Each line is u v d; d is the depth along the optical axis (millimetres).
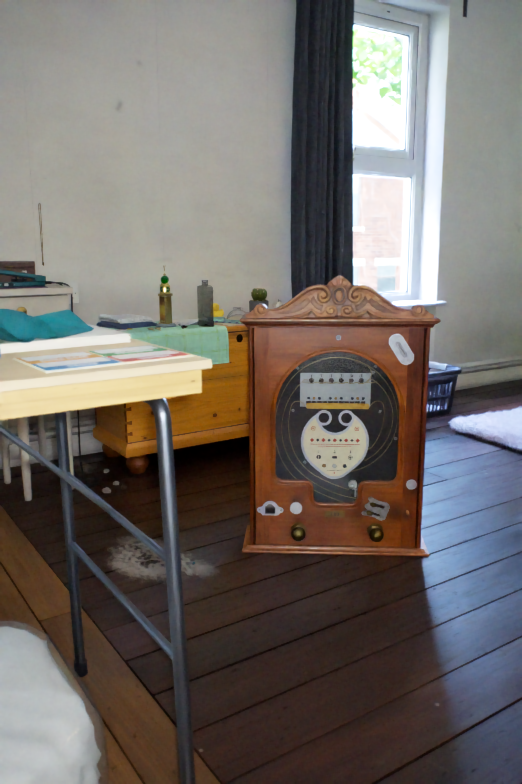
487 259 4240
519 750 1223
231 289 3264
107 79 2779
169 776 1166
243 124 3153
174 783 1151
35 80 2629
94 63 2740
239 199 3207
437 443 3130
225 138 3115
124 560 1975
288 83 3249
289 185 3347
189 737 998
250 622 1645
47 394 784
